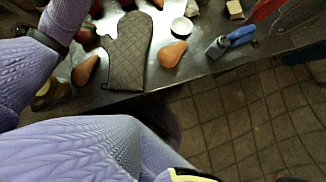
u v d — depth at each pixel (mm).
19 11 443
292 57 1277
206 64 440
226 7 453
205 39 451
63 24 237
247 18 473
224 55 447
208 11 467
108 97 417
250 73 1366
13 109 156
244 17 468
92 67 402
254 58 451
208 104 1309
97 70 426
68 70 393
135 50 409
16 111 161
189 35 450
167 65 388
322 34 474
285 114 1324
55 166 55
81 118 120
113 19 450
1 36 429
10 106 153
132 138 203
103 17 450
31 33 251
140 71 404
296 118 1323
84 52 432
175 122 1109
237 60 447
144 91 423
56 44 271
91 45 436
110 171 75
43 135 66
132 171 143
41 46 228
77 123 100
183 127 1276
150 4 462
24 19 440
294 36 472
